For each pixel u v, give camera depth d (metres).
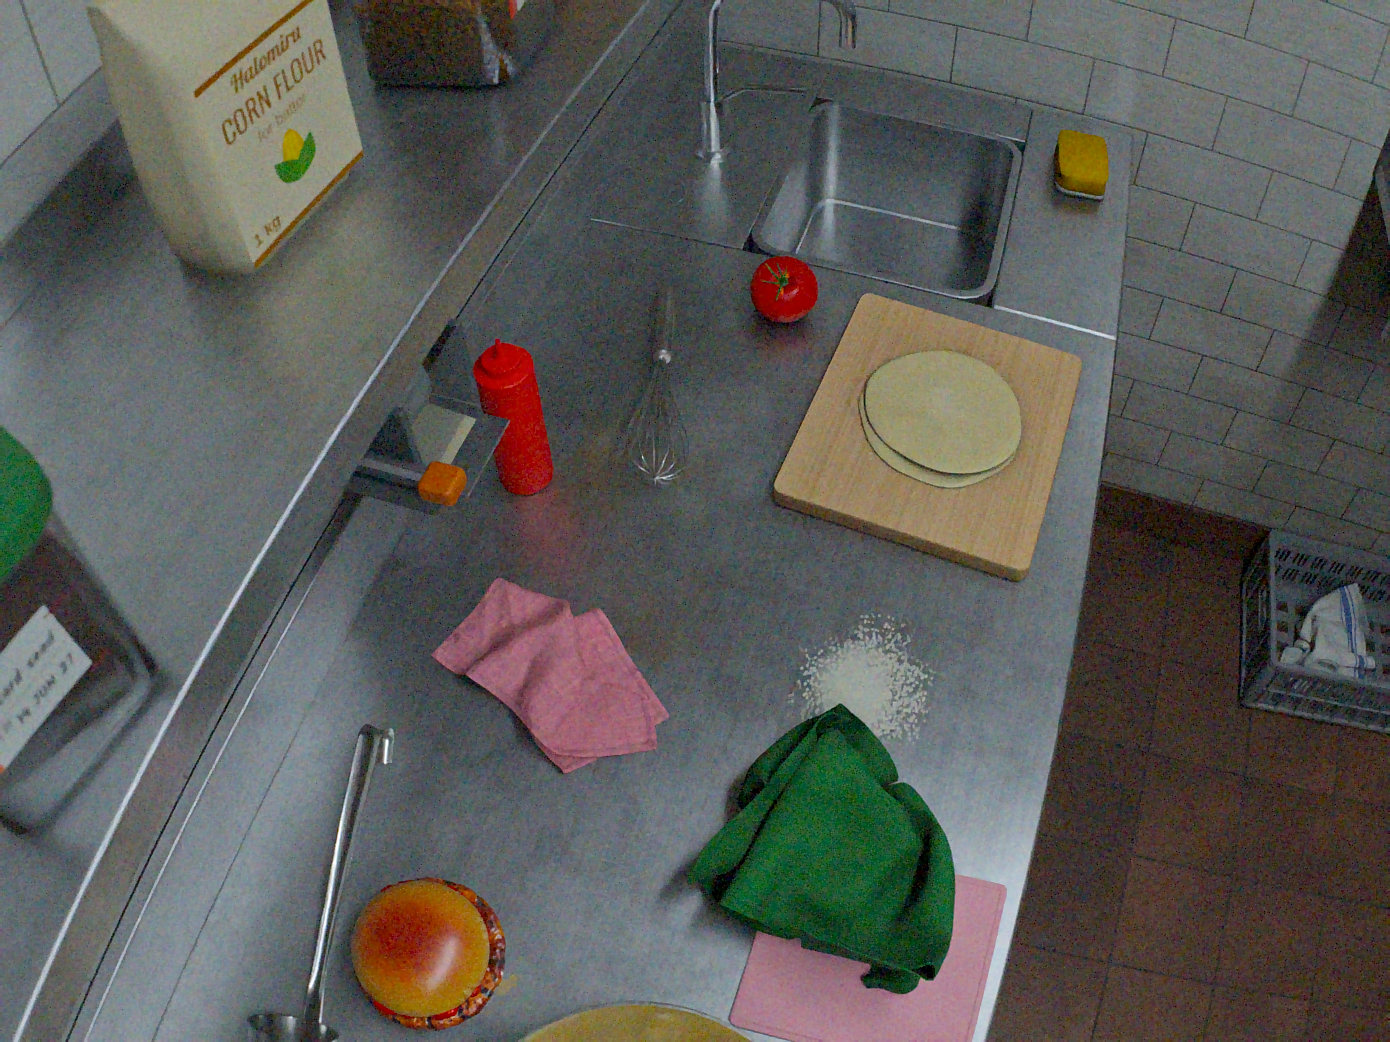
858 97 1.522
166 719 0.402
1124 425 1.970
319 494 0.480
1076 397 1.190
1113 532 2.176
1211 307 1.693
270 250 0.542
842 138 1.553
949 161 1.523
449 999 0.784
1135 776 1.873
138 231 0.577
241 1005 0.822
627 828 0.923
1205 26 1.318
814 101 1.522
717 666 1.011
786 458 1.120
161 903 0.793
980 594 1.049
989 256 1.575
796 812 0.853
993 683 0.995
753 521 1.102
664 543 1.088
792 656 1.016
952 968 0.842
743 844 0.860
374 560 1.052
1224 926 1.698
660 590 1.058
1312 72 1.300
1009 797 0.931
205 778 0.839
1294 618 2.033
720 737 0.971
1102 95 1.471
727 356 1.228
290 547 0.466
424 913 0.807
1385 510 1.877
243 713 0.877
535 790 0.943
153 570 0.442
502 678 0.991
